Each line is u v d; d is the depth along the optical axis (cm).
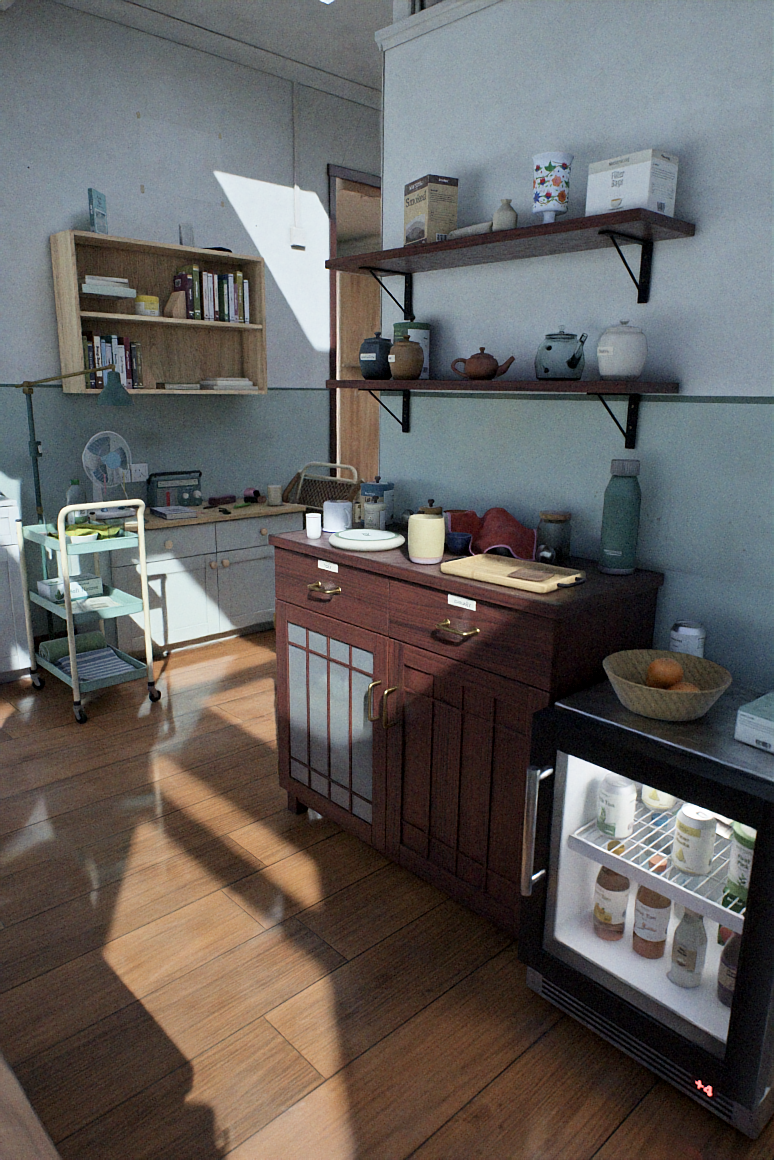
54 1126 130.7
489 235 164.1
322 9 332.1
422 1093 137.8
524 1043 148.6
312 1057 144.9
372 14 335.9
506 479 197.9
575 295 175.6
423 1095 137.4
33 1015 153.5
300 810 226.9
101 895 189.8
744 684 155.7
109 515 344.0
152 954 170.4
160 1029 150.6
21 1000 157.2
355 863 204.0
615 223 143.6
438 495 215.8
